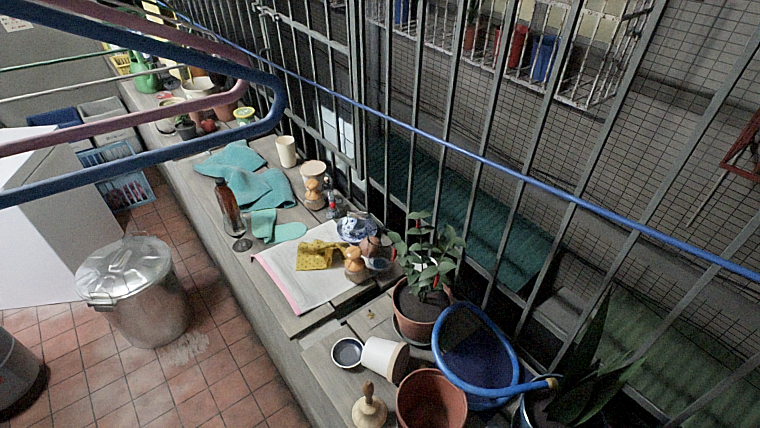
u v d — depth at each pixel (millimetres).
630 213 2924
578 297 3645
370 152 4841
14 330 2150
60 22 181
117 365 2008
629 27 2436
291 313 1122
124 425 1795
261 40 6224
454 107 3931
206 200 1491
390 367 917
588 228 3267
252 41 6148
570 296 3652
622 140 2752
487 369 1003
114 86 3208
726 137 2275
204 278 2434
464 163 4153
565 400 747
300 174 1624
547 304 3582
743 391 2609
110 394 1898
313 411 1496
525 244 3607
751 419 2507
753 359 598
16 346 1771
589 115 2866
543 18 2960
